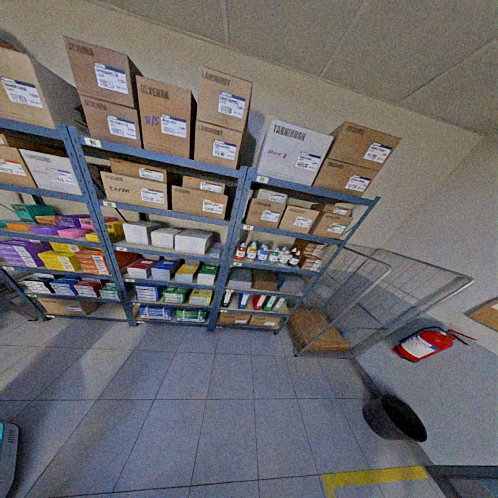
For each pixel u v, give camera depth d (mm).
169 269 1230
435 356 1089
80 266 1221
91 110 669
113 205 876
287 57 822
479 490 862
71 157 732
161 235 1113
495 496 816
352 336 1763
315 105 983
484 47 628
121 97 650
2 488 644
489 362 877
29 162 761
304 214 985
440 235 1220
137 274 1237
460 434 914
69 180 811
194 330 1719
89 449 846
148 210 902
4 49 565
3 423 763
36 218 1112
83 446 852
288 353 1654
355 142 776
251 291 1374
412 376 1182
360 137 765
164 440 925
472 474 844
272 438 1015
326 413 1201
